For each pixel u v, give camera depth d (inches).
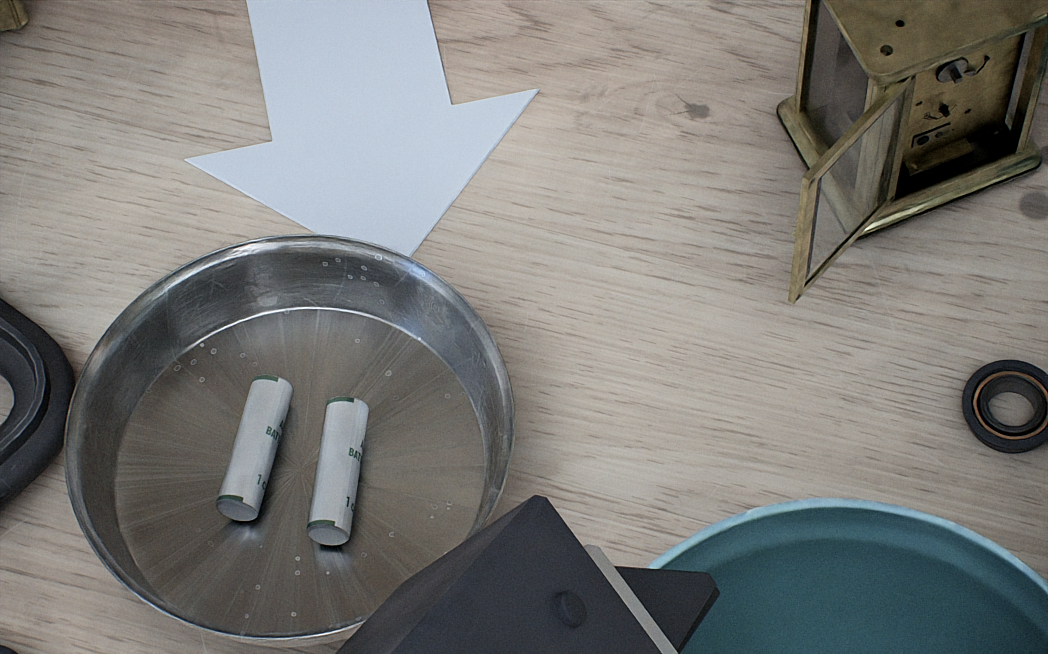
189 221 35.48
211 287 33.47
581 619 15.78
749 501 32.83
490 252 34.99
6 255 35.33
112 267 35.15
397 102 36.32
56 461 33.60
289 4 37.34
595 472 33.15
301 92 36.49
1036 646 28.24
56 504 33.27
